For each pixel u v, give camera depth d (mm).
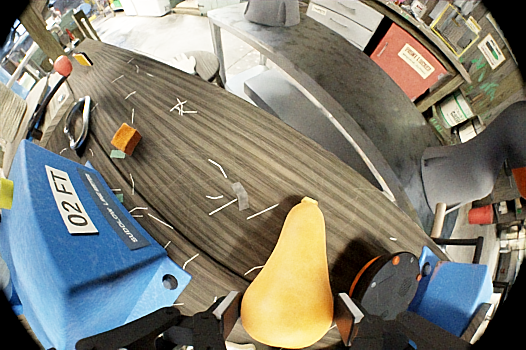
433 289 94
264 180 149
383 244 135
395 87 417
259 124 165
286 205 144
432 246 132
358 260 131
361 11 640
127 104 167
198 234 133
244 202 142
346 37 921
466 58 408
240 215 140
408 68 756
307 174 153
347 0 625
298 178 151
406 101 403
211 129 161
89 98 161
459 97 600
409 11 428
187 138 157
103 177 139
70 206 60
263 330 63
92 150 147
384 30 771
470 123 649
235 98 173
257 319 69
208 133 159
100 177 132
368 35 772
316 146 161
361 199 148
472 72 432
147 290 108
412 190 311
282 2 372
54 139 148
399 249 133
